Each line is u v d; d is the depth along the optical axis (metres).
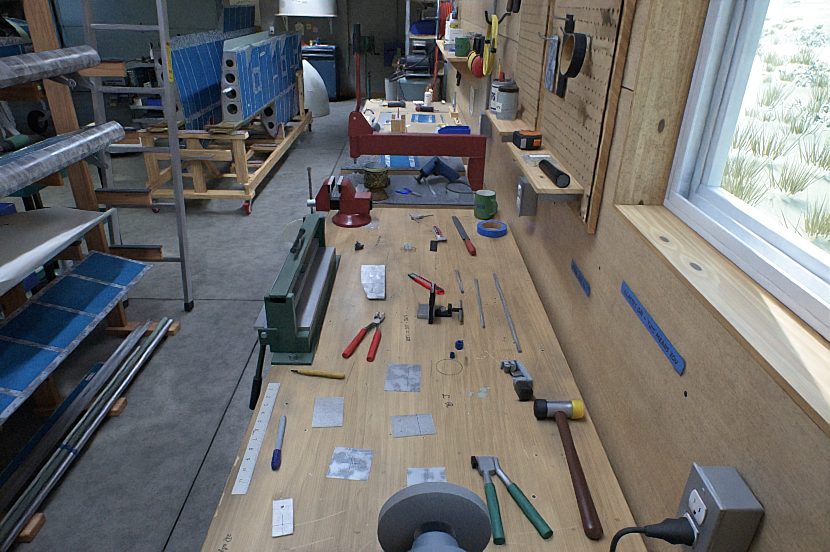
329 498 0.948
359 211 2.066
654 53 0.957
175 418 2.416
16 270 1.737
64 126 2.512
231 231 4.319
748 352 0.652
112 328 2.976
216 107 5.405
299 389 1.208
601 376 1.138
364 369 1.278
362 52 9.768
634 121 1.008
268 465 1.012
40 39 2.350
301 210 4.774
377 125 3.429
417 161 2.953
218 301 3.338
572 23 1.298
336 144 6.909
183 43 4.783
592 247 1.204
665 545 0.850
